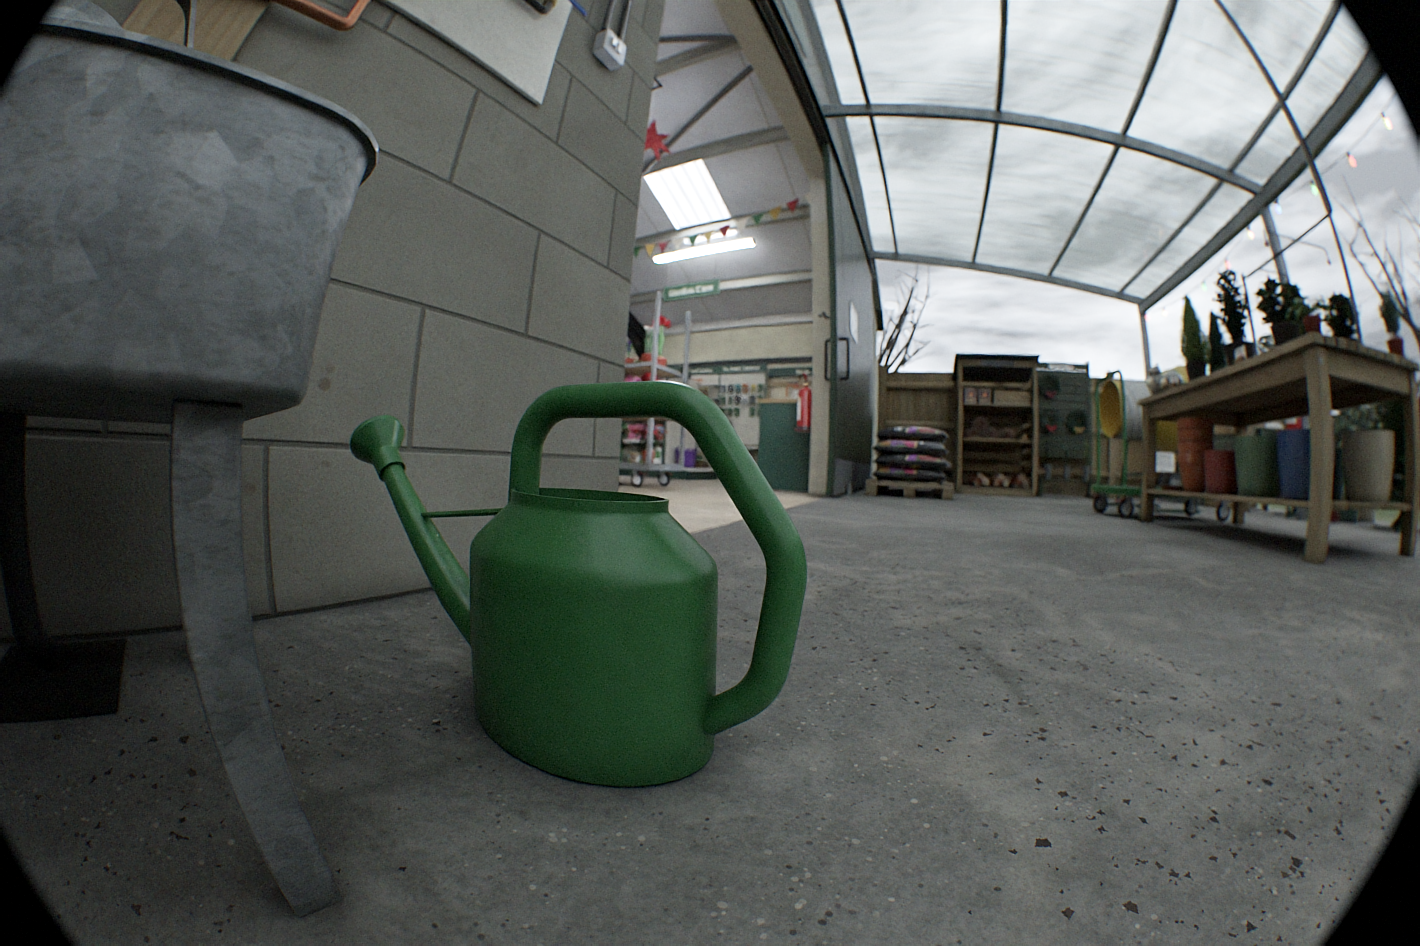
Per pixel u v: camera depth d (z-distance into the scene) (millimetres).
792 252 6759
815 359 3750
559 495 383
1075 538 1355
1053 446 4699
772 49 2220
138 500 247
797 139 3192
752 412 8464
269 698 250
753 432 8527
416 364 605
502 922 134
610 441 1056
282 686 275
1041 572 875
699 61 3942
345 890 117
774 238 6569
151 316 63
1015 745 276
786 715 369
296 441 443
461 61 554
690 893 171
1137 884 98
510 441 788
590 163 909
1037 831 175
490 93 630
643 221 6767
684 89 4434
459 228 640
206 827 100
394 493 419
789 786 267
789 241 6553
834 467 3217
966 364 4754
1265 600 399
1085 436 4483
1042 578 819
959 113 2602
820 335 3730
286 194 95
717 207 6313
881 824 218
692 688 279
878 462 3871
